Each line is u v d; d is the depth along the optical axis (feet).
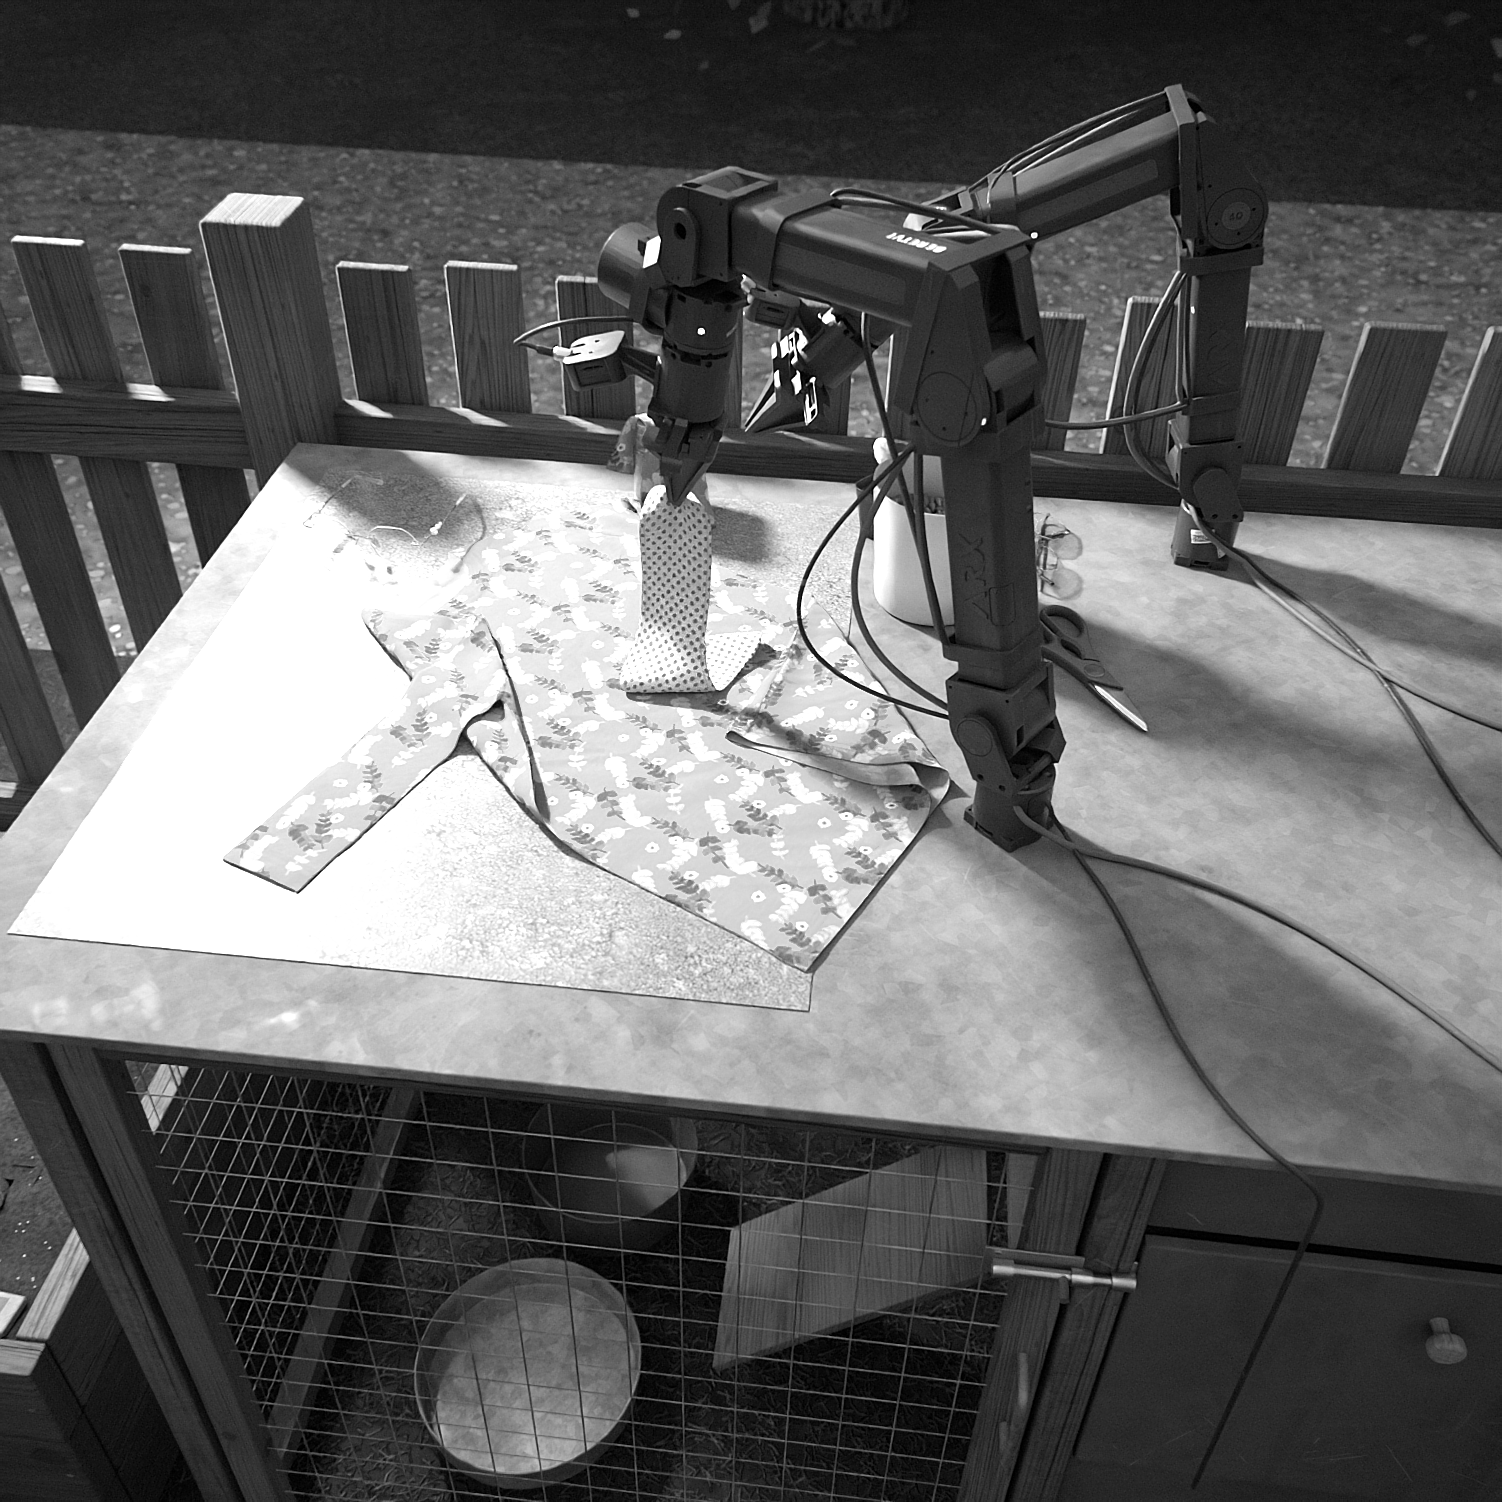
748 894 3.733
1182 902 3.759
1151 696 4.430
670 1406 6.154
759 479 5.403
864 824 3.950
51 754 7.144
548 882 3.762
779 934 3.628
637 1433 6.064
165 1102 5.498
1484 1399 3.987
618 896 3.729
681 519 4.208
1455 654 4.631
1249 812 4.032
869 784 4.078
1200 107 4.232
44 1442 4.994
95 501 6.177
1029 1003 3.488
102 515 6.218
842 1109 3.241
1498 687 4.500
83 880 3.735
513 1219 6.815
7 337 5.751
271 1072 3.656
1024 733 3.699
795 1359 6.322
